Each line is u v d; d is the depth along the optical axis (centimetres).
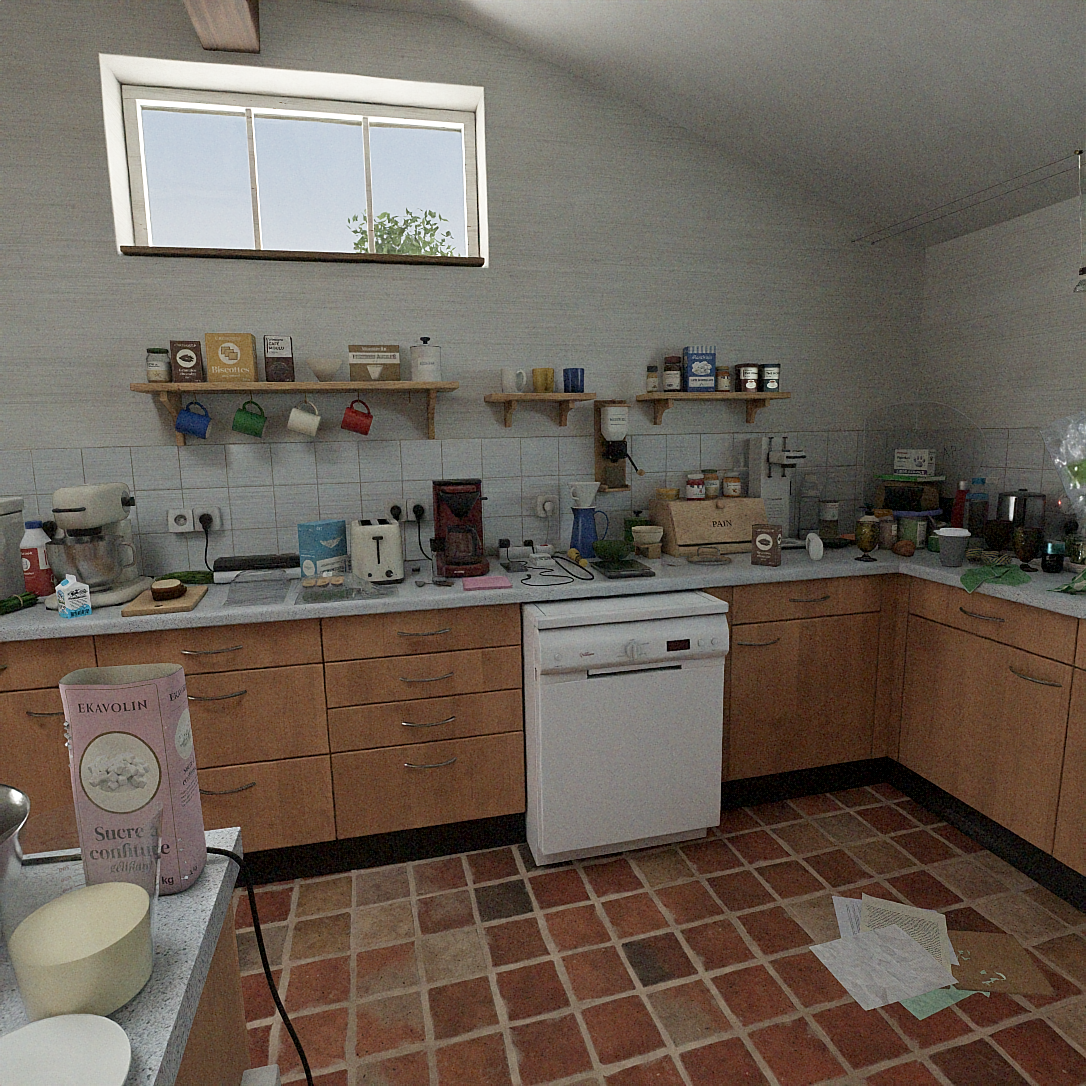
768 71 216.4
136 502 234.0
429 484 256.8
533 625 197.9
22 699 180.7
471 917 192.6
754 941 180.7
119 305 225.0
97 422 228.4
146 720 65.9
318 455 245.9
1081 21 163.9
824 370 290.5
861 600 239.7
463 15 234.3
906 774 250.2
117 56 215.2
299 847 209.6
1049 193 231.9
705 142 264.0
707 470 271.5
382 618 200.6
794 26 194.7
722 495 286.4
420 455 254.5
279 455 242.8
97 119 215.8
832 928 184.7
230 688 193.1
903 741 244.2
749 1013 158.0
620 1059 147.0
